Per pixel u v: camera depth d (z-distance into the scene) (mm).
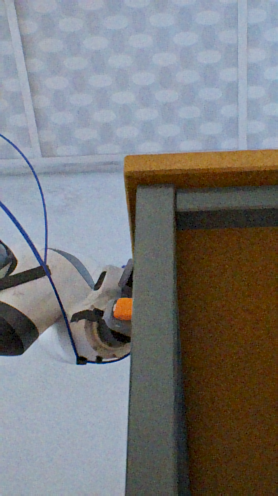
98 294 1324
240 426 1139
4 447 2129
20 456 2109
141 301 768
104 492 2029
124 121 2695
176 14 2454
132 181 875
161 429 677
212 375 1071
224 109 2660
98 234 2620
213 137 2729
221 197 860
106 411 2184
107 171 2816
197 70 2572
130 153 2774
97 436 2135
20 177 2822
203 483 1228
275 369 1062
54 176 2815
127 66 2567
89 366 2284
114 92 2626
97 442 2123
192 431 1147
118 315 1214
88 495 2026
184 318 1005
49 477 2065
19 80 2600
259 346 1035
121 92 2626
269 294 978
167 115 2678
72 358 1382
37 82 2607
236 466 1199
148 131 2718
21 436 2148
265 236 921
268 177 869
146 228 831
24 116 2687
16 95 2637
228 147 2753
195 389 1090
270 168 863
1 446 2132
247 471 1207
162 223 834
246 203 852
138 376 713
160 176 871
